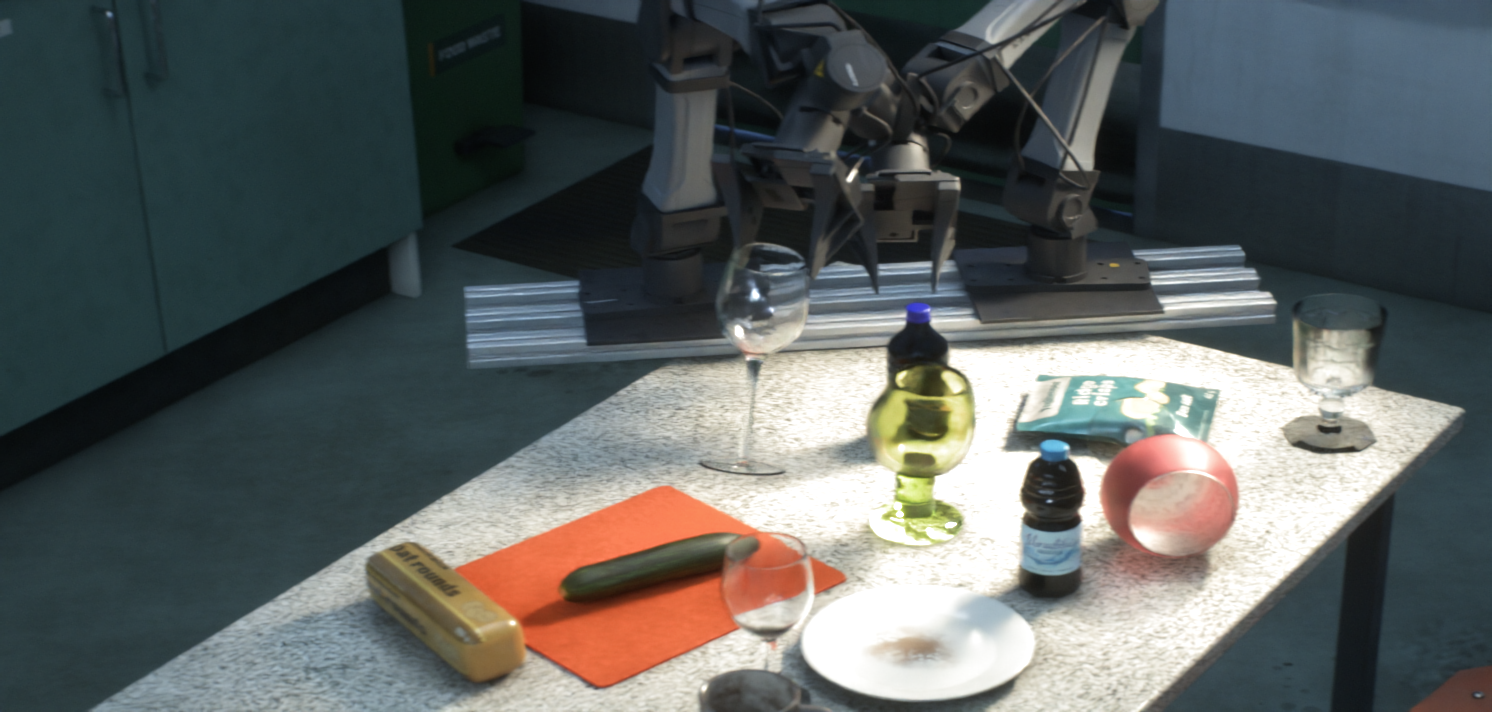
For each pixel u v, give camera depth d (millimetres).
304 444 4454
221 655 2583
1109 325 3153
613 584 2634
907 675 2520
